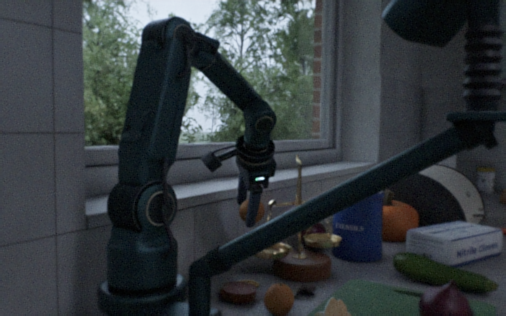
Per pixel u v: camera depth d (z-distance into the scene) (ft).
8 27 1.942
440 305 2.124
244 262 3.412
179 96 1.963
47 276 2.147
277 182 3.889
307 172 4.646
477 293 2.824
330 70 6.170
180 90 1.966
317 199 1.565
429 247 3.443
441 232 3.547
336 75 6.258
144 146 1.860
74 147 2.241
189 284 1.732
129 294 1.843
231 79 2.299
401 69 6.995
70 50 2.202
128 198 1.853
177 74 1.945
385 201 4.244
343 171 5.126
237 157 2.583
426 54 8.005
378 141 6.180
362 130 6.293
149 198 1.855
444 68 7.858
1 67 1.926
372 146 6.228
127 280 1.841
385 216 4.043
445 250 3.333
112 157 3.156
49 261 2.153
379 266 3.358
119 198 1.886
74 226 2.259
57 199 2.176
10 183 1.982
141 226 1.849
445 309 2.109
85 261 2.321
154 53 1.959
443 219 4.308
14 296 2.012
